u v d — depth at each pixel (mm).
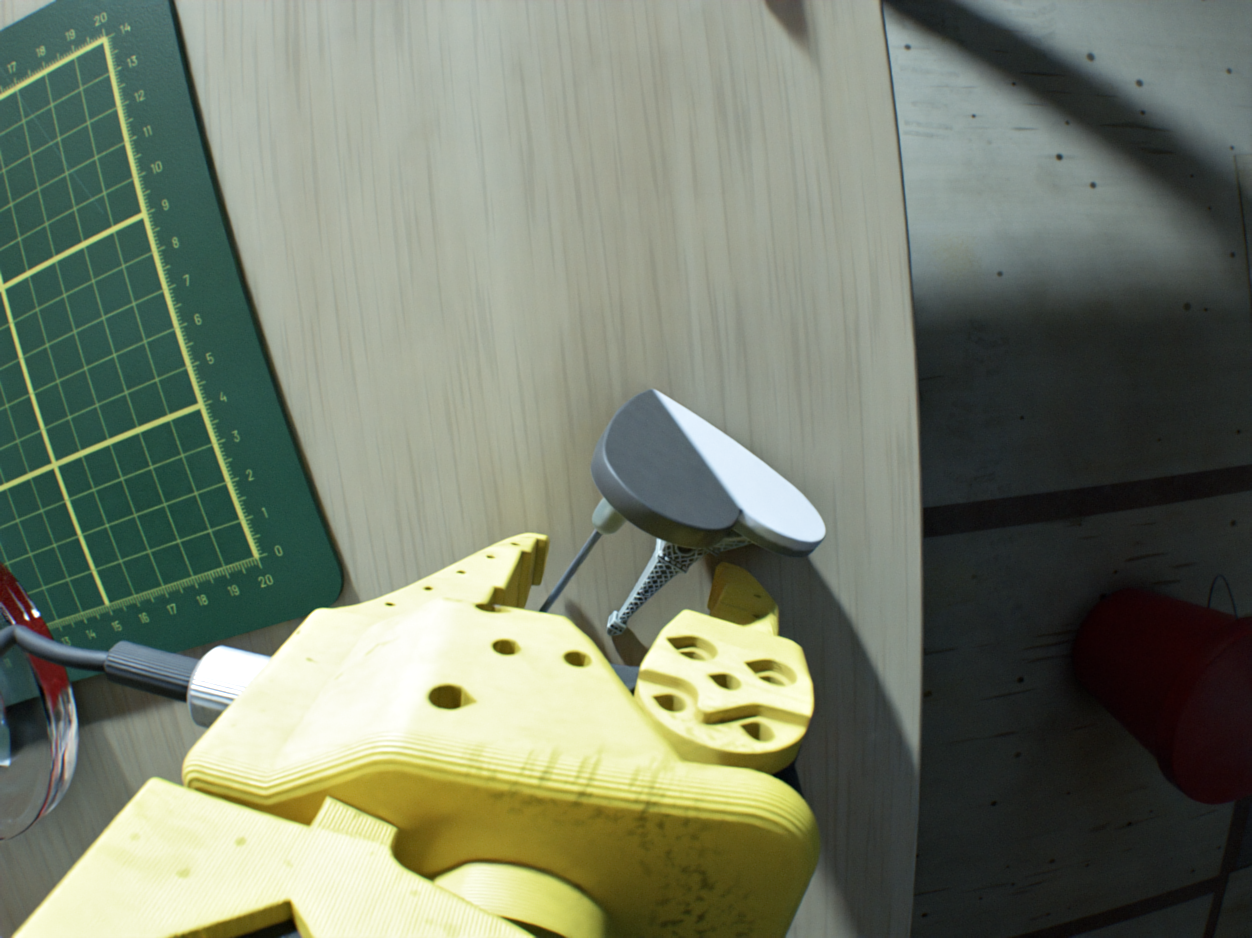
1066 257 933
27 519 154
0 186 141
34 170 141
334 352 152
